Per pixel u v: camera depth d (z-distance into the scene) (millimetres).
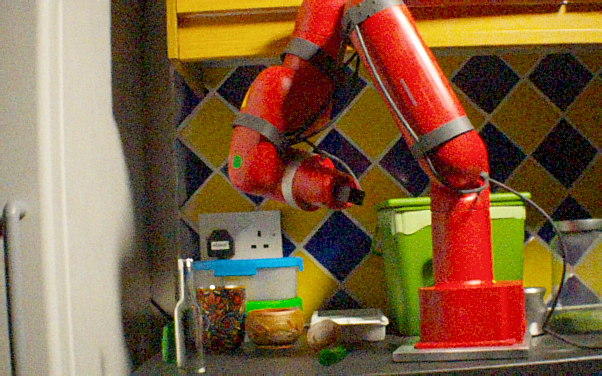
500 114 1726
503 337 1159
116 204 1411
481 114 1727
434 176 1138
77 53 1186
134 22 1641
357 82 1728
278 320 1367
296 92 1237
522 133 1725
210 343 1400
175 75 1726
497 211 1445
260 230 1679
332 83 1274
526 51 1731
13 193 1029
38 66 1038
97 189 1279
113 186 1394
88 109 1242
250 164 1231
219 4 1335
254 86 1248
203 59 1360
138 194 1615
